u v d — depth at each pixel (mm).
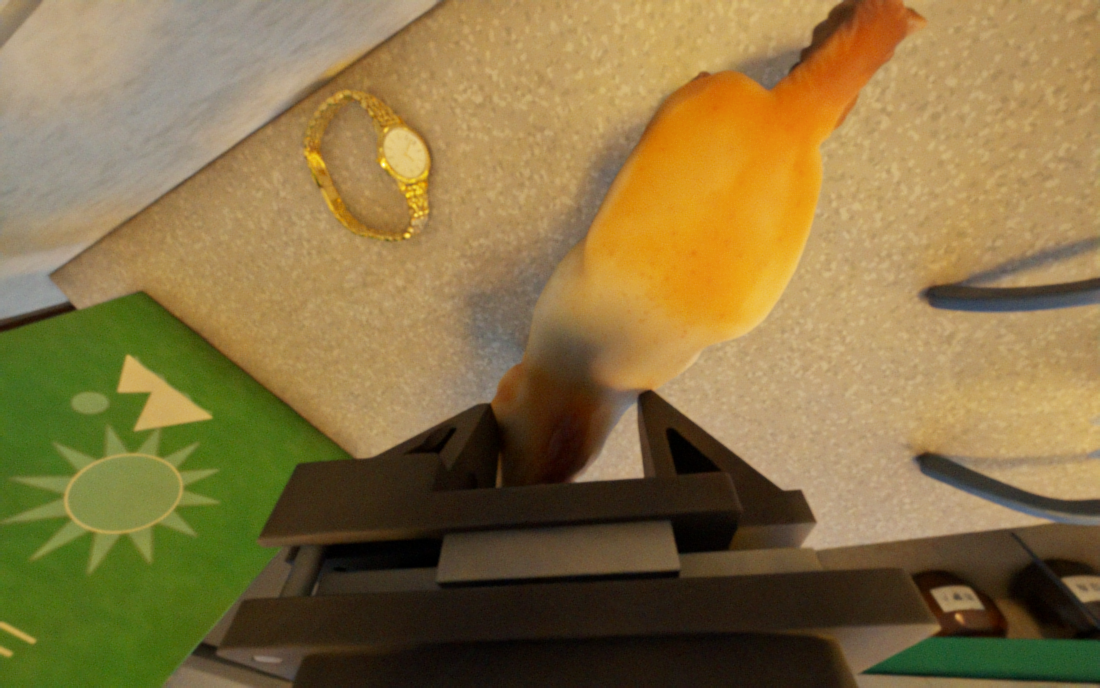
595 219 96
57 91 127
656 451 106
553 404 116
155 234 255
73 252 268
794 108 82
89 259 273
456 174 208
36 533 186
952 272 192
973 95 161
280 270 252
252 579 234
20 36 104
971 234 183
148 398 246
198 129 188
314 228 235
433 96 193
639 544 67
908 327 207
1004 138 166
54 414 212
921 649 326
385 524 73
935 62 159
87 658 178
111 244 264
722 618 56
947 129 168
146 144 181
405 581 73
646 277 90
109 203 221
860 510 266
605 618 58
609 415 119
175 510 226
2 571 174
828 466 254
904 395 224
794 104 82
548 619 58
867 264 196
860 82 83
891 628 54
